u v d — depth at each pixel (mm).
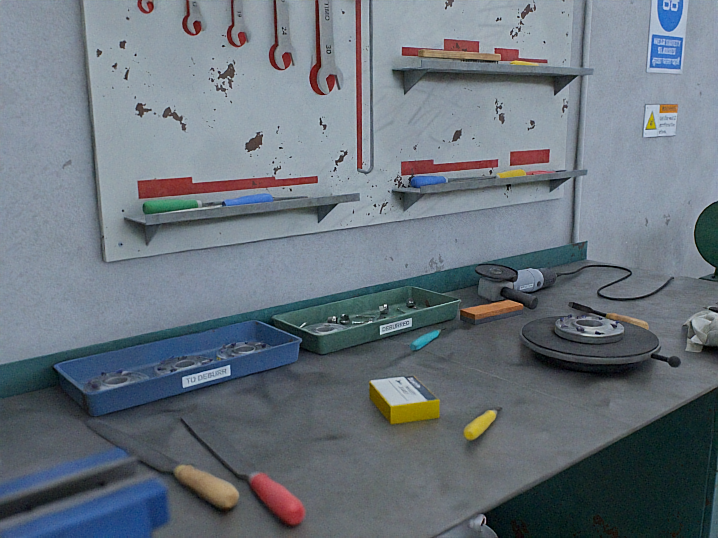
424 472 950
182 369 1276
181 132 1360
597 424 1089
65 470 618
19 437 1061
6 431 1081
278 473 950
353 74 1597
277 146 1501
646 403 1164
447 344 1461
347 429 1078
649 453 1532
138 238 1340
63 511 555
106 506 561
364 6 1586
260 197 1399
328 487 914
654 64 2411
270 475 945
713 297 1801
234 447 993
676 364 1245
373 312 1678
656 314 1659
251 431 1074
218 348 1429
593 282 1964
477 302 1773
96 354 1294
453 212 1879
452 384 1250
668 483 1508
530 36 1961
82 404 1151
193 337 1395
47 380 1245
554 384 1246
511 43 1916
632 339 1348
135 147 1308
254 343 1419
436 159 1807
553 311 1690
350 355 1401
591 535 1680
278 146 1503
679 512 1498
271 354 1317
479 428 1022
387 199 1723
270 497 851
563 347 1306
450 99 1804
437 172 1816
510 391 1217
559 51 2053
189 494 900
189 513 858
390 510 861
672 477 1499
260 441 1042
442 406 1159
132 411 1149
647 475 1543
